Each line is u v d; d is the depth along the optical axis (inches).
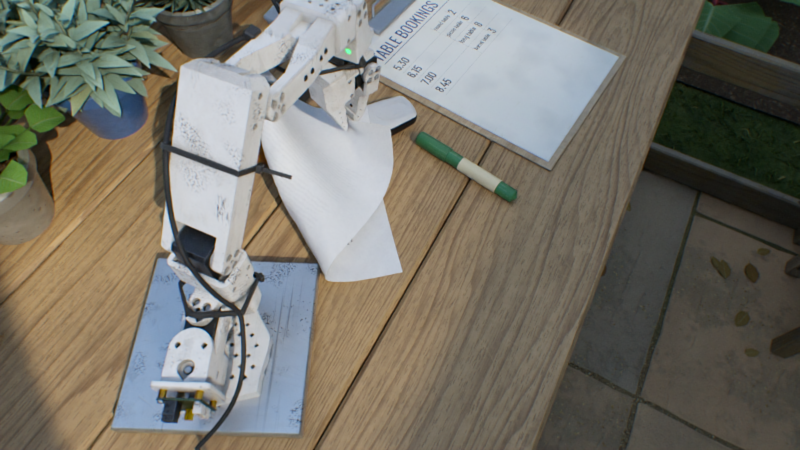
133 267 21.02
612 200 23.06
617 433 48.07
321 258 20.10
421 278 21.02
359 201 21.52
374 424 18.23
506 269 21.29
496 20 28.52
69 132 24.37
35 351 19.27
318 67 15.82
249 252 21.45
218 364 16.47
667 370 51.09
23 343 19.41
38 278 20.71
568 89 26.07
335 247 19.98
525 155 24.03
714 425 48.64
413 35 27.80
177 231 14.12
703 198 61.17
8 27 19.79
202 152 13.64
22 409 18.25
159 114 25.01
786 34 78.65
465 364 19.33
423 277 21.04
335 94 19.75
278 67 17.46
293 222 22.19
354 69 19.78
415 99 25.63
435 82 26.13
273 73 26.49
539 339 19.86
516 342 19.78
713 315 54.03
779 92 47.93
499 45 27.54
